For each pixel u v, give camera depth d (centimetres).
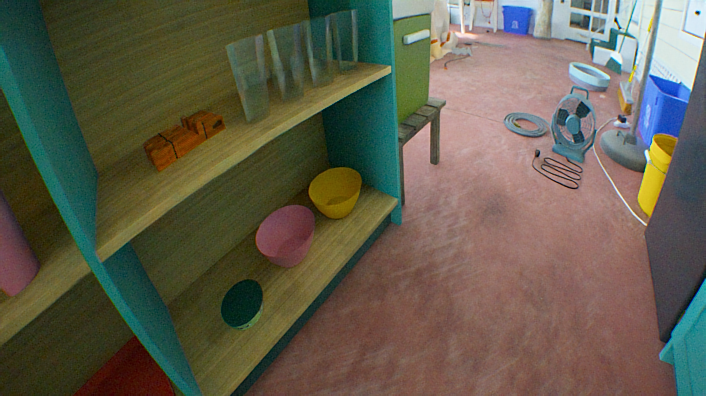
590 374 59.8
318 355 72.0
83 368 44.6
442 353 71.4
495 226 107.7
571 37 463.2
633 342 62.9
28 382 31.5
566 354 65.6
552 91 230.7
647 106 151.8
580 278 83.9
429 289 88.1
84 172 34.9
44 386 34.9
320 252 87.0
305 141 110.4
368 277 93.0
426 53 117.3
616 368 59.0
